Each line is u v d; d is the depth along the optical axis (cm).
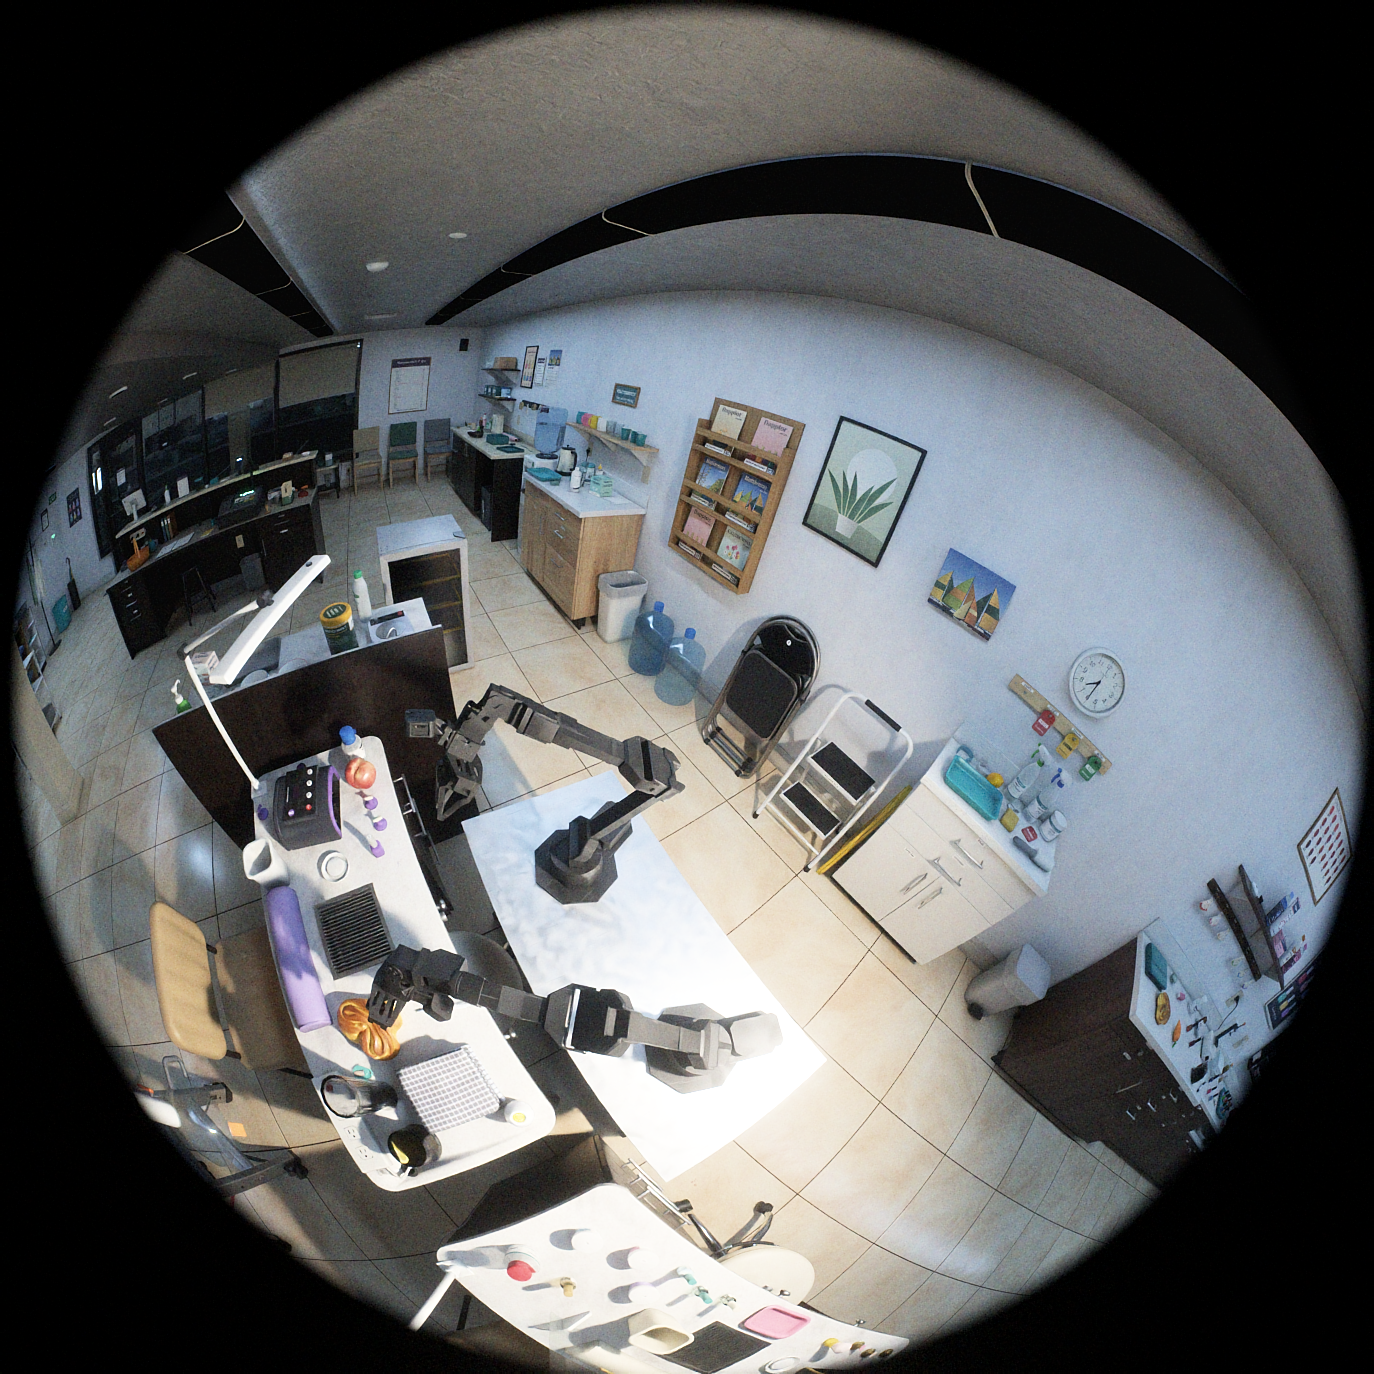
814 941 165.7
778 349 158.4
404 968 42.4
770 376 168.0
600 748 67.2
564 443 326.1
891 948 167.2
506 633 276.4
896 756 182.3
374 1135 31.5
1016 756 136.2
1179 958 65.5
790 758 234.1
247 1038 38.5
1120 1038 60.7
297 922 56.2
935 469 130.7
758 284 139.4
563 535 265.7
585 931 85.0
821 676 204.1
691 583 256.7
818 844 208.3
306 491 226.2
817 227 67.1
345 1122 29.6
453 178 38.6
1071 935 118.9
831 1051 125.9
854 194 39.7
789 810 221.8
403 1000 45.7
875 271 84.0
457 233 81.1
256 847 57.9
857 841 173.3
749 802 219.9
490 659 252.8
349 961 62.3
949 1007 143.2
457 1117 40.4
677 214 70.6
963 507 127.9
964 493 125.5
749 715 223.1
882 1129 96.6
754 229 79.8
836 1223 61.2
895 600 162.9
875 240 63.0
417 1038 53.1
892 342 119.6
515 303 253.4
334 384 332.5
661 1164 47.2
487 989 45.5
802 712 219.6
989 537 123.9
